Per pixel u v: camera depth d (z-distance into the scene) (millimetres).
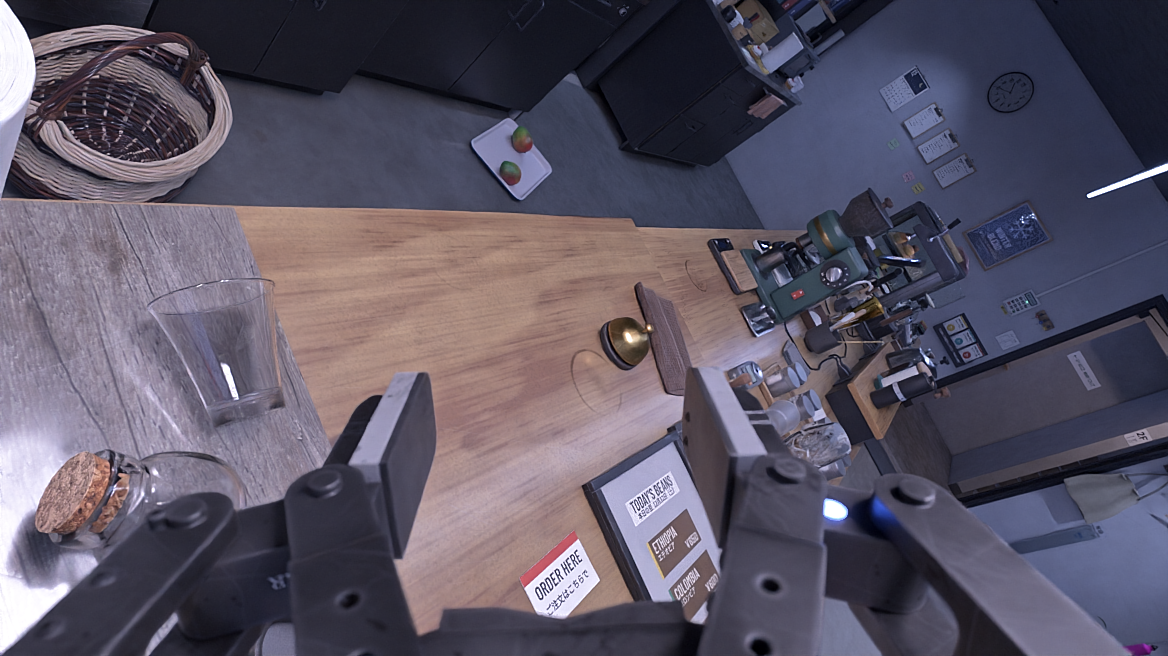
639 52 3602
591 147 3477
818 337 1726
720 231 1656
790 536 80
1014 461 6049
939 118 4590
